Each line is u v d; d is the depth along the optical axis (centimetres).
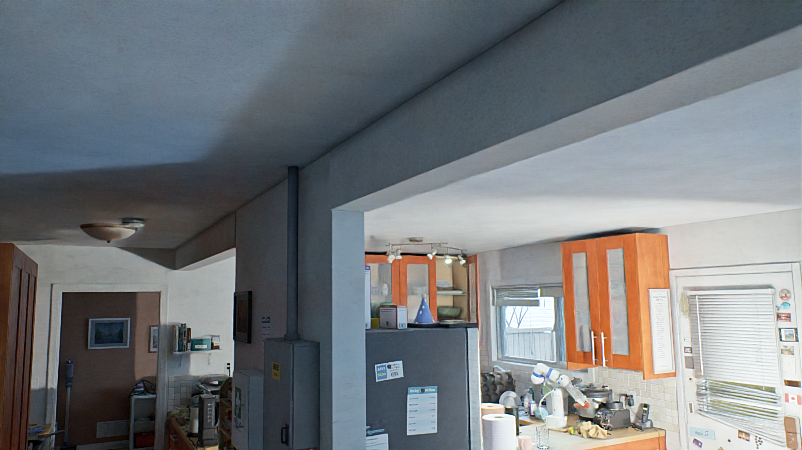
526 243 561.0
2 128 174.0
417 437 257.7
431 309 644.4
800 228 360.6
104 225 379.3
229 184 261.1
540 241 543.4
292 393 210.3
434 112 142.1
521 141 117.5
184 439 444.5
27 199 290.4
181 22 110.1
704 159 227.0
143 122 170.3
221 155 209.7
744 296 386.1
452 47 122.8
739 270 391.7
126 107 157.1
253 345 289.7
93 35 114.9
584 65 98.9
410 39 118.8
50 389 499.6
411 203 319.6
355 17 109.2
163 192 277.5
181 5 103.9
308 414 202.9
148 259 548.0
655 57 86.3
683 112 168.6
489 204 327.0
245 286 309.6
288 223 225.0
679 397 427.1
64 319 778.8
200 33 114.7
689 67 81.3
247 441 247.9
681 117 173.2
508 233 473.1
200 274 568.0
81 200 295.4
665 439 435.6
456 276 691.5
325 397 200.8
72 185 258.2
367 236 479.6
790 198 321.9
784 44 73.8
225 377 542.4
